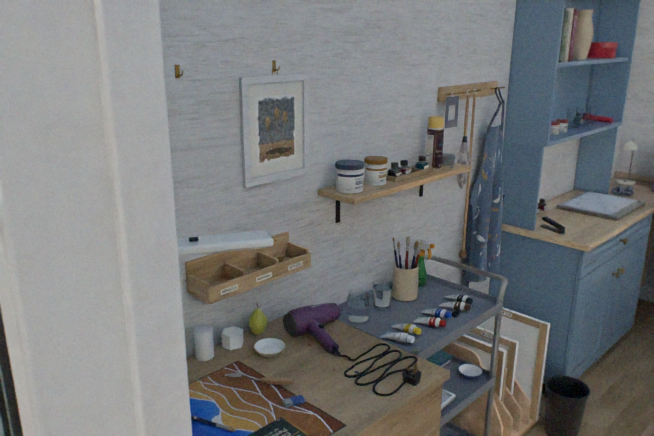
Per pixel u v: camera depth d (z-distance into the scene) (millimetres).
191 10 1546
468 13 2440
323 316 1893
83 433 515
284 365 1706
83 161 465
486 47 2592
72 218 468
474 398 2227
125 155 478
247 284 1734
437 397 1686
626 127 3983
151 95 484
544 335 2634
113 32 450
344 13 1940
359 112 2094
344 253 2200
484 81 2640
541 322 2631
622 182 3894
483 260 2827
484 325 2866
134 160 484
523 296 2962
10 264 442
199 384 1612
